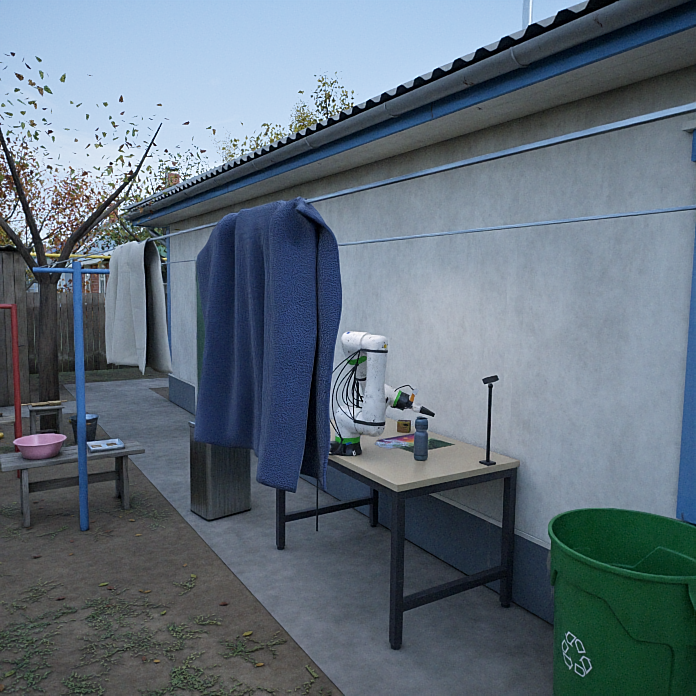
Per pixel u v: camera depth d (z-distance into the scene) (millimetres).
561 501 2977
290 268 809
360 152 3940
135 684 2555
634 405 2626
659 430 2534
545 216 2990
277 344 807
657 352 2528
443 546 3747
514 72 2622
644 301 2568
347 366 4637
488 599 3287
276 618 3071
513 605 3228
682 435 2428
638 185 2570
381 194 4166
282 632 2954
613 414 2715
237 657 2750
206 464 4293
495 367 3319
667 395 2499
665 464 2518
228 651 2795
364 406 3065
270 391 818
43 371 6663
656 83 2486
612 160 2669
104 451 4489
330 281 786
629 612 1972
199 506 4407
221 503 4375
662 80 2464
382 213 4165
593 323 2783
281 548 3876
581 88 2644
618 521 2509
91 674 2617
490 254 3317
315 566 3651
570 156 2853
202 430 1005
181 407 8422
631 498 2656
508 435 3257
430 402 3806
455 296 3570
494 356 3322
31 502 4675
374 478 2874
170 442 6510
